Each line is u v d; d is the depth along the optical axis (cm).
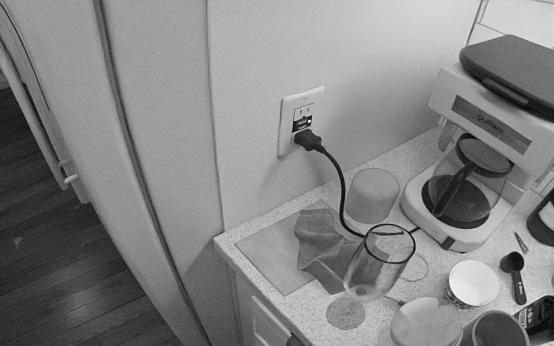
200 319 83.2
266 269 55.9
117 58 30.5
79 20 25.4
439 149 80.0
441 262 57.9
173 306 70.1
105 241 161.0
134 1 27.2
